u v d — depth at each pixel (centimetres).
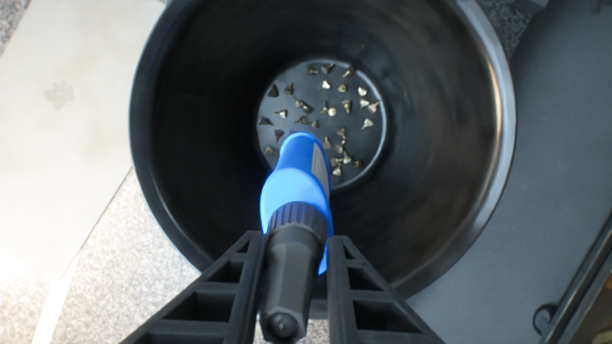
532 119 123.1
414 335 7.2
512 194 126.3
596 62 120.1
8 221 61.0
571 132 123.0
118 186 59.4
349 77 55.1
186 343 7.1
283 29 43.5
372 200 48.7
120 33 56.6
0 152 59.7
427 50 36.7
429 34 34.5
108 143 58.7
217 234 36.2
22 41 57.5
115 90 57.6
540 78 121.5
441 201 36.1
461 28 30.2
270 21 40.4
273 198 12.0
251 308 7.7
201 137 41.2
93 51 57.1
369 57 49.2
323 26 44.3
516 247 128.3
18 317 63.2
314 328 60.8
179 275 60.9
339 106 55.7
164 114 34.1
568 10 118.8
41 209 60.5
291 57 53.6
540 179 125.3
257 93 55.5
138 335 6.8
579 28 119.2
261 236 10.2
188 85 36.9
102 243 61.0
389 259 35.6
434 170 39.7
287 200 12.0
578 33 119.4
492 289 130.5
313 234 10.7
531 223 127.1
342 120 55.9
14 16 57.4
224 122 47.2
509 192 126.3
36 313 63.0
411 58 40.6
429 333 7.2
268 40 44.7
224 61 41.1
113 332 62.7
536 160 124.6
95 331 62.8
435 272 31.7
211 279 8.5
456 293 131.3
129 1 56.0
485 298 131.0
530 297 130.1
